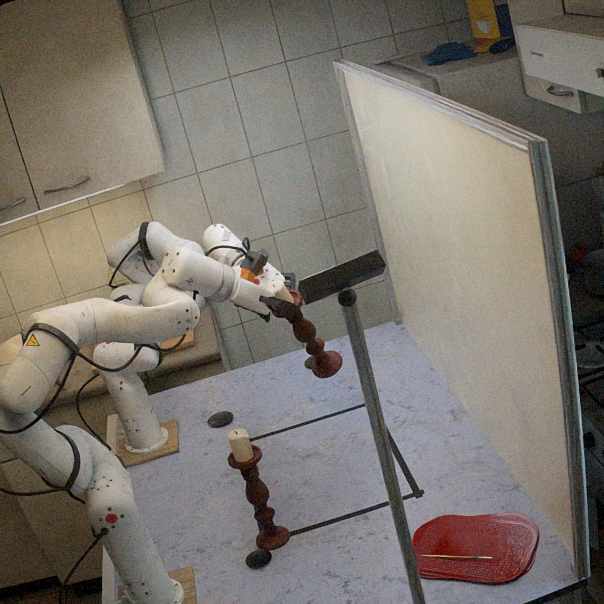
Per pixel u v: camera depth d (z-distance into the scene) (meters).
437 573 1.556
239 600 1.635
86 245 3.023
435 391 2.188
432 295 2.082
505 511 1.683
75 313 1.503
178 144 2.952
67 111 2.532
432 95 1.554
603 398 1.989
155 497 2.050
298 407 2.290
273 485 1.983
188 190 3.019
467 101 2.446
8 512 2.954
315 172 3.076
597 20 1.806
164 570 1.636
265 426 2.241
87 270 3.057
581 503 1.367
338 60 2.285
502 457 1.845
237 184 3.042
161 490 2.073
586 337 2.192
